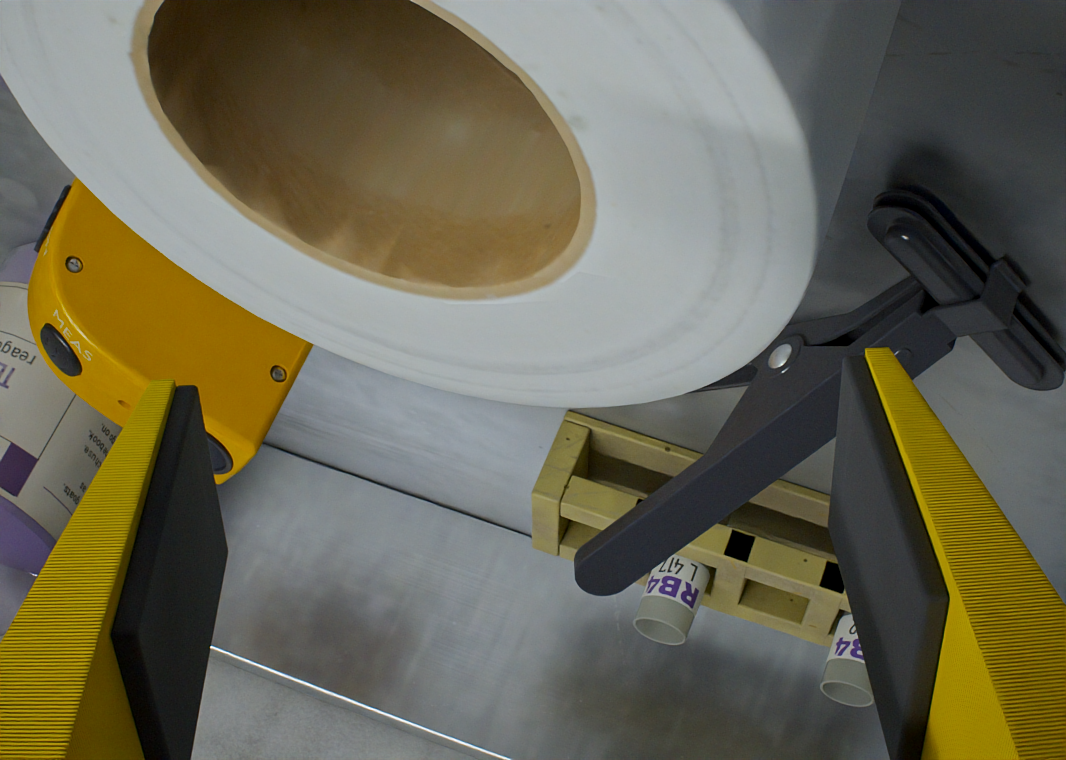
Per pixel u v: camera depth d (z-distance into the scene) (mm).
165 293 462
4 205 560
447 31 321
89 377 461
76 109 282
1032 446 447
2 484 521
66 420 540
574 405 306
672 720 584
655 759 576
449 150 306
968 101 346
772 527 538
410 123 309
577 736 581
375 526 627
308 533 625
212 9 279
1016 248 380
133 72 265
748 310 258
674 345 275
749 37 209
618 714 586
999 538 113
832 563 500
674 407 504
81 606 110
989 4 320
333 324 313
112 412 475
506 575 615
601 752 578
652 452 525
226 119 287
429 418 574
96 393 468
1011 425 443
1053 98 335
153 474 126
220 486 636
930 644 113
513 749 579
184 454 130
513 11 219
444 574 616
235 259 306
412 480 623
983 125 350
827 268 416
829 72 229
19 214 562
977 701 103
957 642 109
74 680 103
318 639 602
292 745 594
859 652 496
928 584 111
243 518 628
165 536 121
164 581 120
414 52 316
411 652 599
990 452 458
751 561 501
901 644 118
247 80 291
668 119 226
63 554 115
